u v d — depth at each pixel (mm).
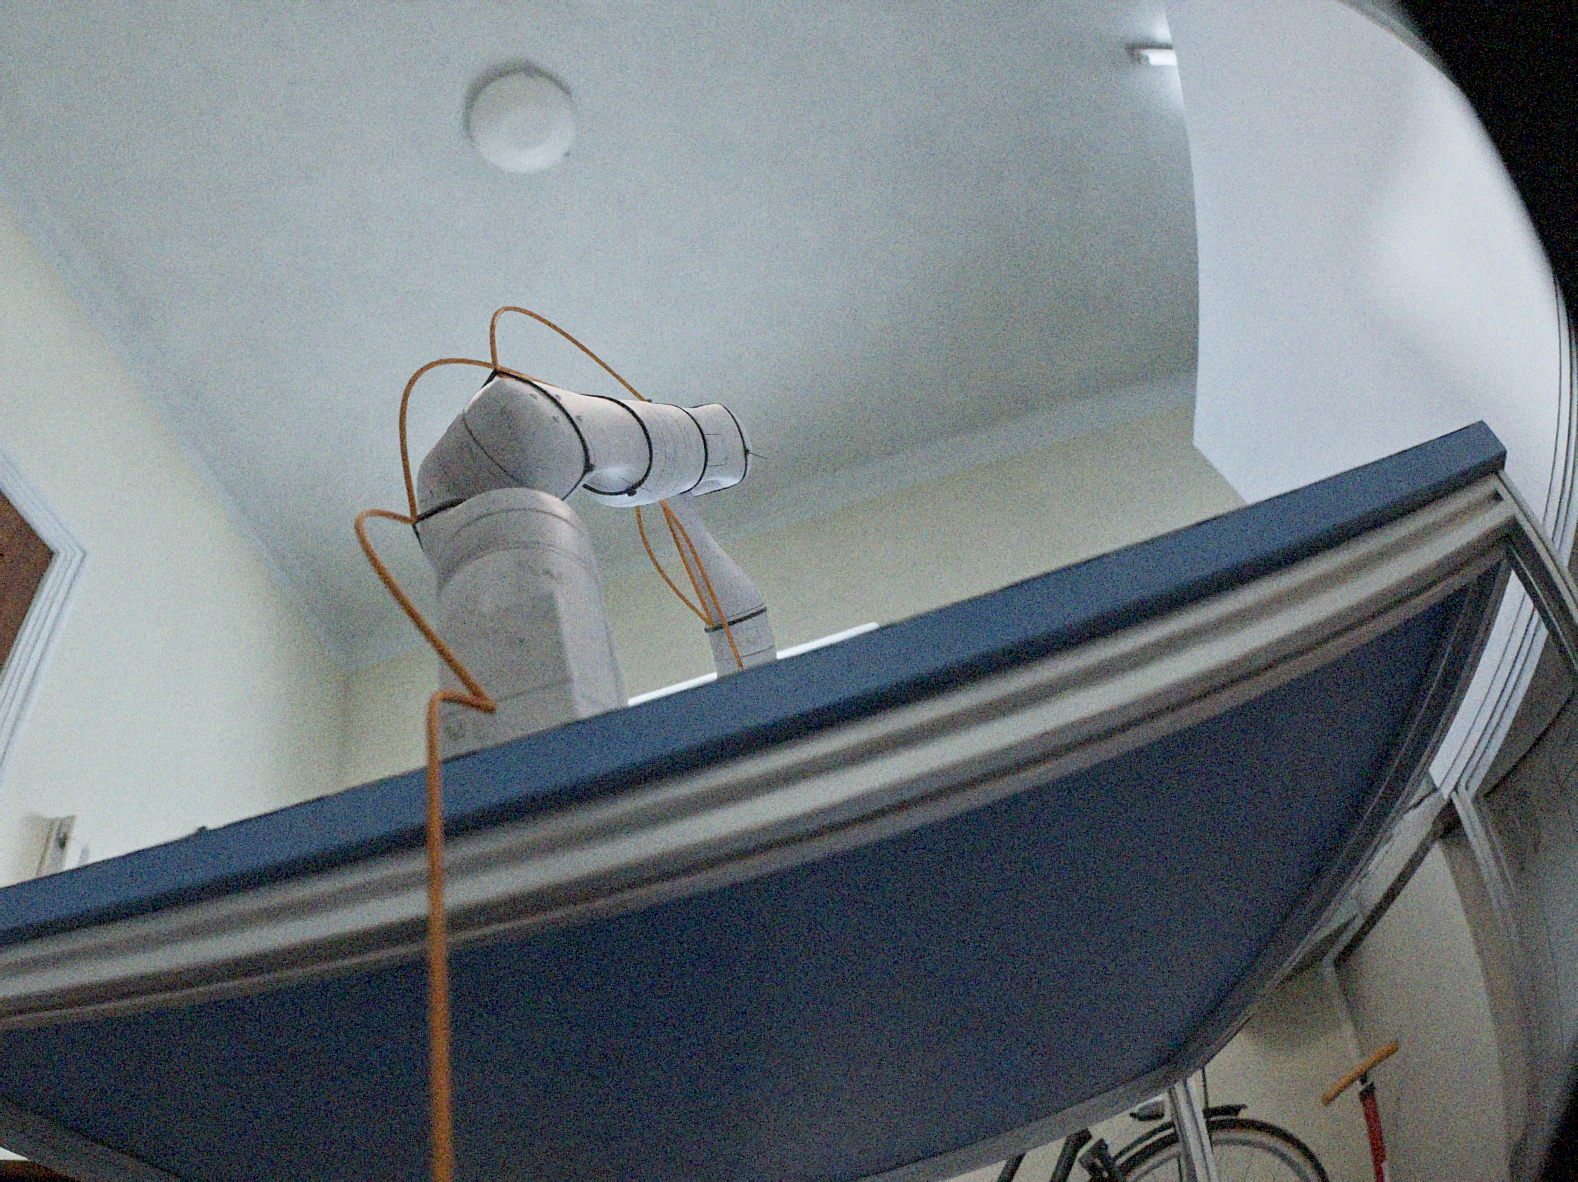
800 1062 569
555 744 339
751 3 1631
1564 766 471
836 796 285
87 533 1934
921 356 2374
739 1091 605
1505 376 301
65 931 404
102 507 2018
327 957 358
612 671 411
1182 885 432
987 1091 713
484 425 533
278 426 2582
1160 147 1667
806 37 1683
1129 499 2146
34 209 1975
